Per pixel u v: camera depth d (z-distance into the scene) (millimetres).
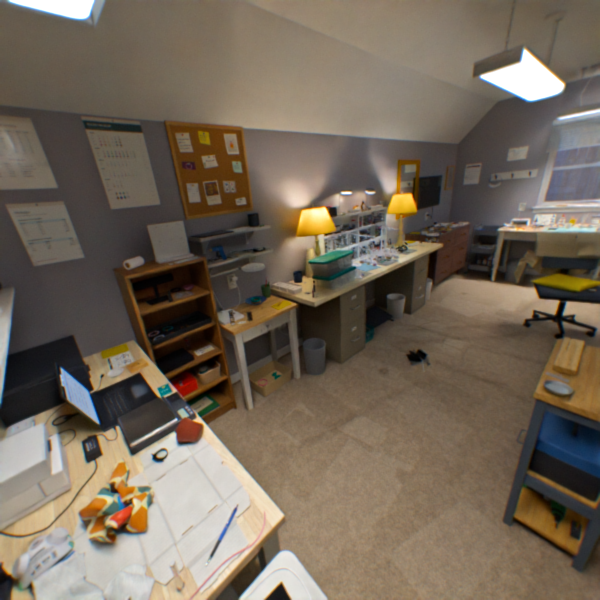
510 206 4316
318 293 2301
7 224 1363
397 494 1496
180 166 1810
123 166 1611
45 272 1490
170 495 831
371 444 1795
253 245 2336
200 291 1850
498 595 1126
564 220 3853
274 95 1971
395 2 1579
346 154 2846
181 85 1594
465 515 1382
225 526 731
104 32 1262
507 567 1200
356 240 3112
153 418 1073
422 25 1840
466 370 2388
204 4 1369
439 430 1849
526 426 1825
